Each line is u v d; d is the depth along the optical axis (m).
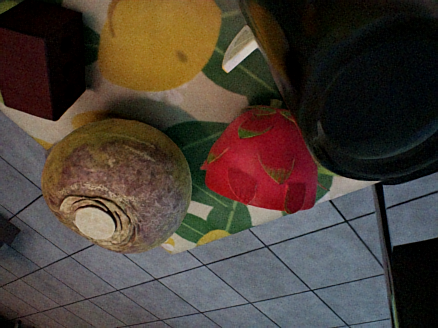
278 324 2.166
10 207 1.962
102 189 0.280
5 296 2.976
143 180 0.283
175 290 2.157
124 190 0.281
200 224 0.428
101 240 0.307
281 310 2.043
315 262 1.674
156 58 0.294
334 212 1.431
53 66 0.265
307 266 1.708
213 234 0.435
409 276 0.522
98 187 0.280
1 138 1.583
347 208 1.401
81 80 0.316
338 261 1.633
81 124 0.362
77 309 2.749
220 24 0.264
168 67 0.297
